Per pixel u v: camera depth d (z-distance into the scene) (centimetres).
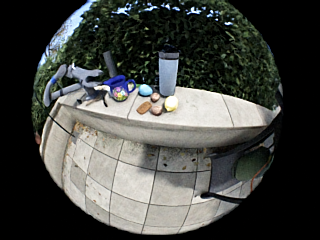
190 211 23.9
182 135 48.5
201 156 66.1
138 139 72.5
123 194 41.4
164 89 37.4
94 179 45.5
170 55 24.6
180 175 56.6
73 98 50.7
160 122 33.5
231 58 34.5
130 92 42.1
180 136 50.3
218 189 29.8
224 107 36.6
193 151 71.0
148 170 61.6
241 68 45.2
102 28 29.0
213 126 30.4
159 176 57.5
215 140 52.2
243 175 18.6
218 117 32.9
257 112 30.6
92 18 19.0
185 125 32.2
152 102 40.6
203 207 23.3
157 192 46.0
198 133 43.7
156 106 34.1
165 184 51.7
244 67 34.4
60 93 21.5
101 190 38.2
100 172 53.9
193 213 20.4
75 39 27.5
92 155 65.5
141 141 76.7
